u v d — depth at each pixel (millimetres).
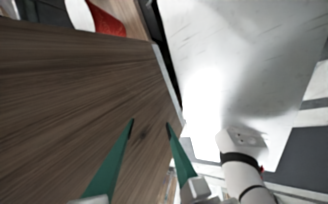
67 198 73
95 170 91
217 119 371
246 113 311
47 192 66
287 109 258
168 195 2008
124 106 127
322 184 879
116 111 116
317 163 804
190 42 275
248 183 222
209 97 338
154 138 172
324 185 875
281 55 212
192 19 247
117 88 122
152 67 196
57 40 80
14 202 55
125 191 113
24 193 58
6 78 58
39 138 66
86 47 97
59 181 71
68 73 83
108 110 108
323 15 166
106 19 184
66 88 81
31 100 65
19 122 60
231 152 299
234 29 223
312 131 704
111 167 56
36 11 223
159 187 167
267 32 203
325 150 730
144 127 154
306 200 1055
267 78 242
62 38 83
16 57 62
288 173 973
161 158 182
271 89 250
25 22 67
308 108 651
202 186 61
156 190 159
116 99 118
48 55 74
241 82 272
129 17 221
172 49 308
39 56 70
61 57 80
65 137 76
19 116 60
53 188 68
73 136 81
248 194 206
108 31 194
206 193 58
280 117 275
